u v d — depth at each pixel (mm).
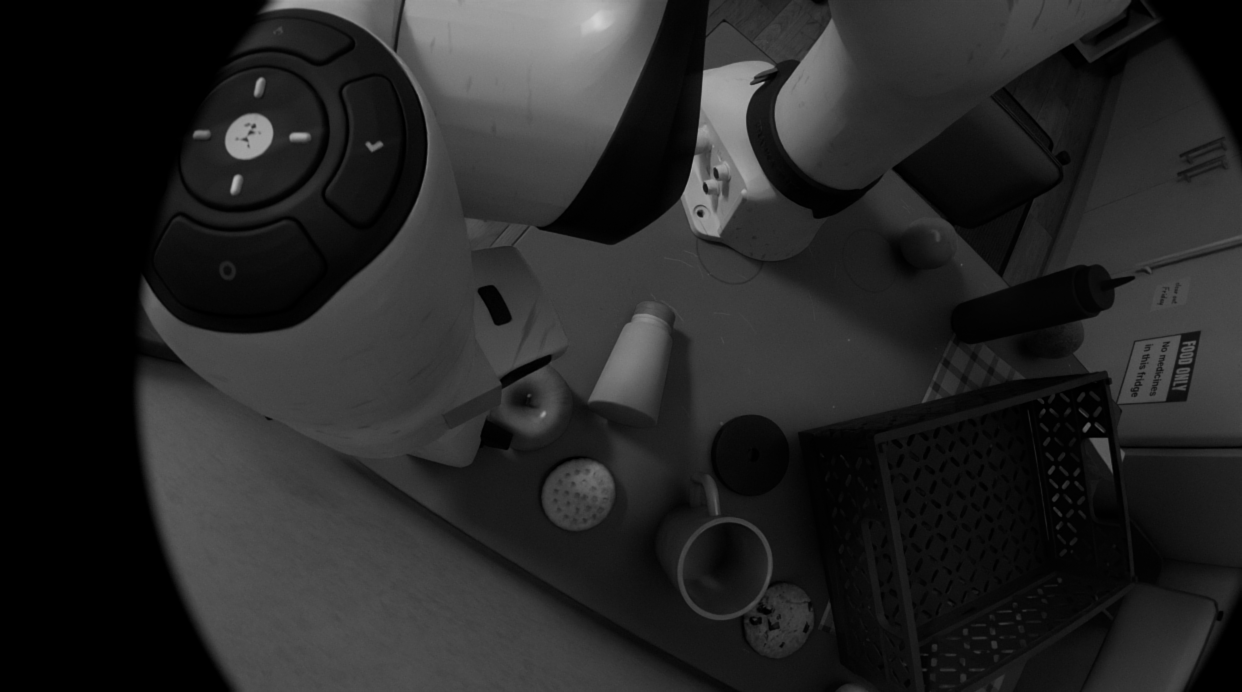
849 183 393
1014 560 608
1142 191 1414
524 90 154
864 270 575
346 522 293
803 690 498
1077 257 1520
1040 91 1864
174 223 75
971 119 614
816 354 543
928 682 442
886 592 530
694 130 188
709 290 509
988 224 1651
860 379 558
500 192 175
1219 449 819
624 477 463
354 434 173
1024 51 191
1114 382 1091
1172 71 1557
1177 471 929
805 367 536
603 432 461
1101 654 810
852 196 413
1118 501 511
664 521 458
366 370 115
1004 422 610
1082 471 553
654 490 471
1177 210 1241
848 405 549
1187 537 1098
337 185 88
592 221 195
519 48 150
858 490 443
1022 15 171
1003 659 439
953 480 574
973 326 578
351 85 90
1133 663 745
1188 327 989
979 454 600
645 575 460
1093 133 1955
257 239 82
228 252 80
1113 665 772
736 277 521
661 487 473
